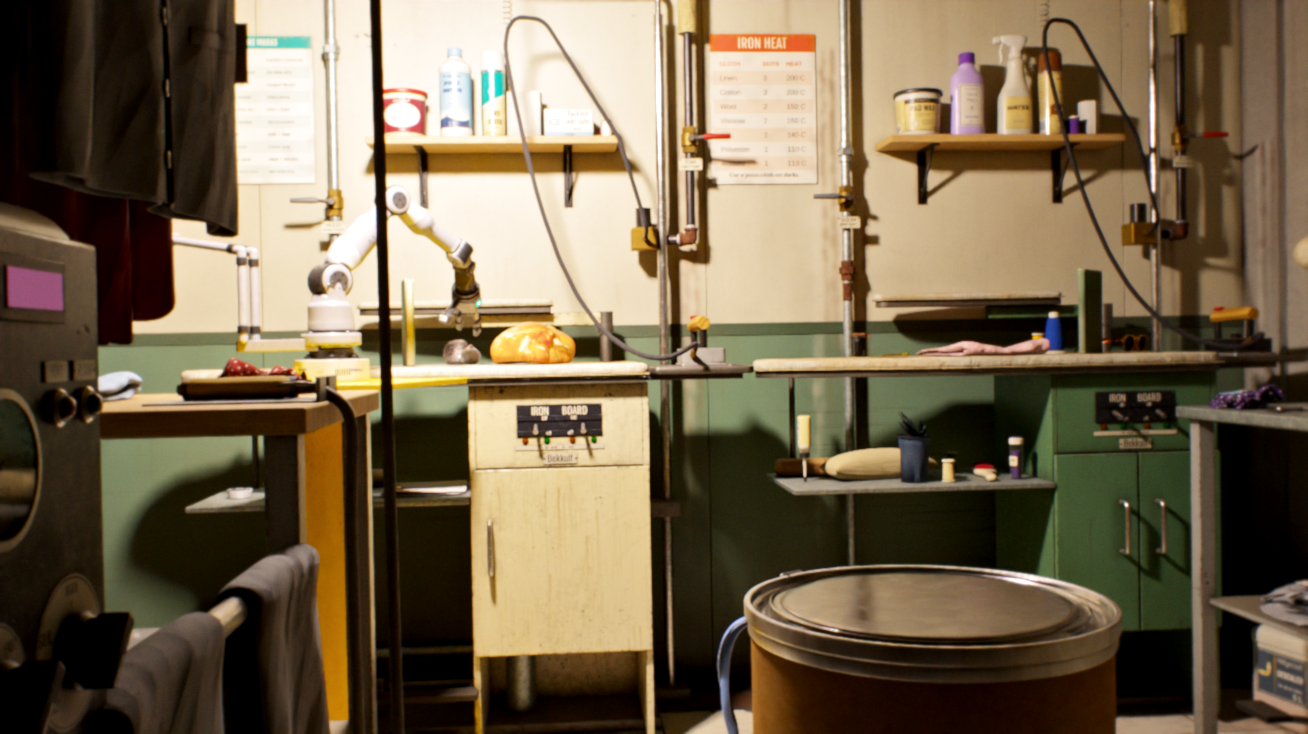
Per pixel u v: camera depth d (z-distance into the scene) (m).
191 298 3.054
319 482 2.276
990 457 3.237
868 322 3.201
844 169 3.130
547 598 2.626
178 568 3.060
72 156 0.711
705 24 3.156
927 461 2.763
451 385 2.594
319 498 2.276
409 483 2.840
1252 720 2.805
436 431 3.111
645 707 2.736
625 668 3.005
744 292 3.174
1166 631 2.989
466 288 2.622
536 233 3.126
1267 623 2.313
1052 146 3.169
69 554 0.600
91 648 0.594
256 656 0.964
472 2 3.104
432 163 3.101
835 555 3.205
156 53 0.866
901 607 1.290
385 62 3.087
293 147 3.066
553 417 2.633
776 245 3.180
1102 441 2.744
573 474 2.627
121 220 0.942
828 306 3.194
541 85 3.122
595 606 2.635
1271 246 3.158
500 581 2.616
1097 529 2.729
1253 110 3.227
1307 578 3.034
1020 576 1.451
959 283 3.223
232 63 1.062
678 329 3.158
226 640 0.974
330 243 3.082
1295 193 3.052
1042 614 1.245
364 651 1.644
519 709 2.872
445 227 3.106
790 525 3.193
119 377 1.471
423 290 3.103
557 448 2.637
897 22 3.199
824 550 3.202
